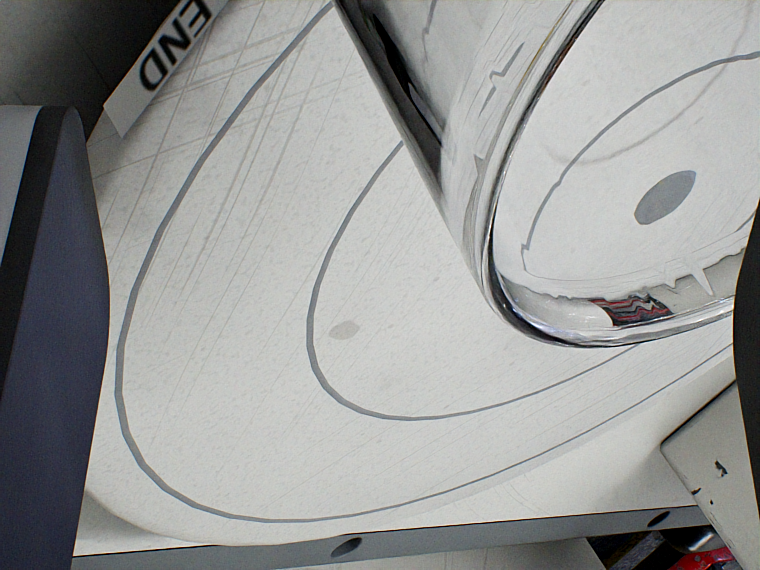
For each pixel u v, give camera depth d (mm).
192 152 276
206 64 261
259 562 533
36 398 87
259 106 275
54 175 91
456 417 429
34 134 92
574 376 449
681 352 478
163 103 265
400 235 336
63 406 95
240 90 269
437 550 615
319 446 399
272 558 536
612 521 705
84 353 101
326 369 367
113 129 272
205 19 257
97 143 276
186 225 292
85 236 101
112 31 293
